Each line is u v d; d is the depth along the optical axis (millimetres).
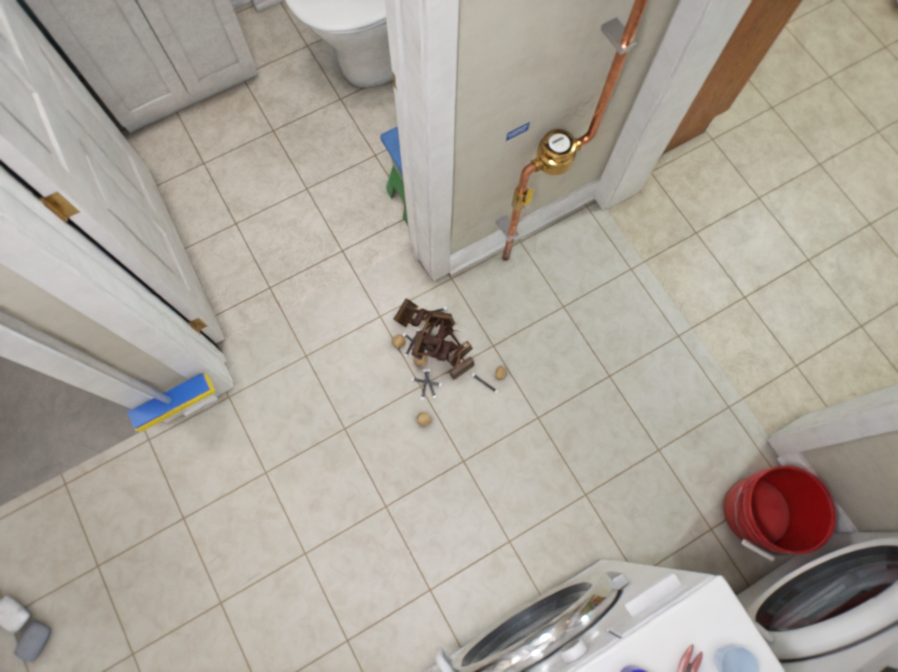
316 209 2524
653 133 2089
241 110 2654
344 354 2355
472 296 2422
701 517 2195
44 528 2174
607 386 2325
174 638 2078
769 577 2087
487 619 2099
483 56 1418
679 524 2188
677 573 1418
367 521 2186
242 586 2124
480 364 2346
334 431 2273
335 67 2717
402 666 2057
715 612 1199
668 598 1264
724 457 2254
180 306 1995
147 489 2213
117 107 2415
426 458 2248
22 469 2229
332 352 2357
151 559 2147
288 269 2451
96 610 2101
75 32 2088
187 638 2078
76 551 2153
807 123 2649
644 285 2439
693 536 2177
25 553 2151
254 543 2163
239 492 2211
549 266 2459
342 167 2579
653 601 1291
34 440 2259
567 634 1385
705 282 2443
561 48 1551
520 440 2267
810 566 1830
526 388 2321
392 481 2224
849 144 2621
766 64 2732
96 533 2170
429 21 1208
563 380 2331
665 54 1760
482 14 1296
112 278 1529
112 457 2243
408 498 2208
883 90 2697
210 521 2183
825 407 2307
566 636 1383
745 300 2423
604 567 1956
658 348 2367
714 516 2196
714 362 2353
